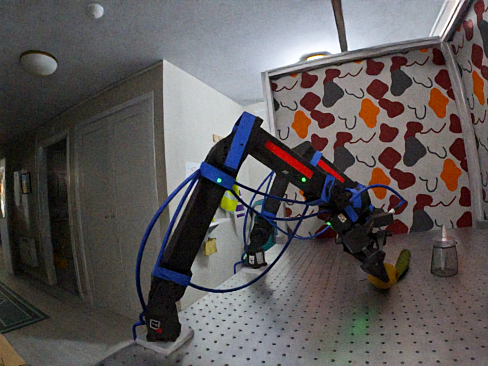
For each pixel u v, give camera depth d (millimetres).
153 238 1874
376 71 1034
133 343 375
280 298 550
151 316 368
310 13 1482
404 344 294
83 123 2362
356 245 515
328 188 516
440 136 907
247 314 485
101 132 2236
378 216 515
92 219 2259
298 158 502
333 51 2006
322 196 510
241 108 3335
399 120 989
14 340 1364
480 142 768
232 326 438
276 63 2200
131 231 1997
